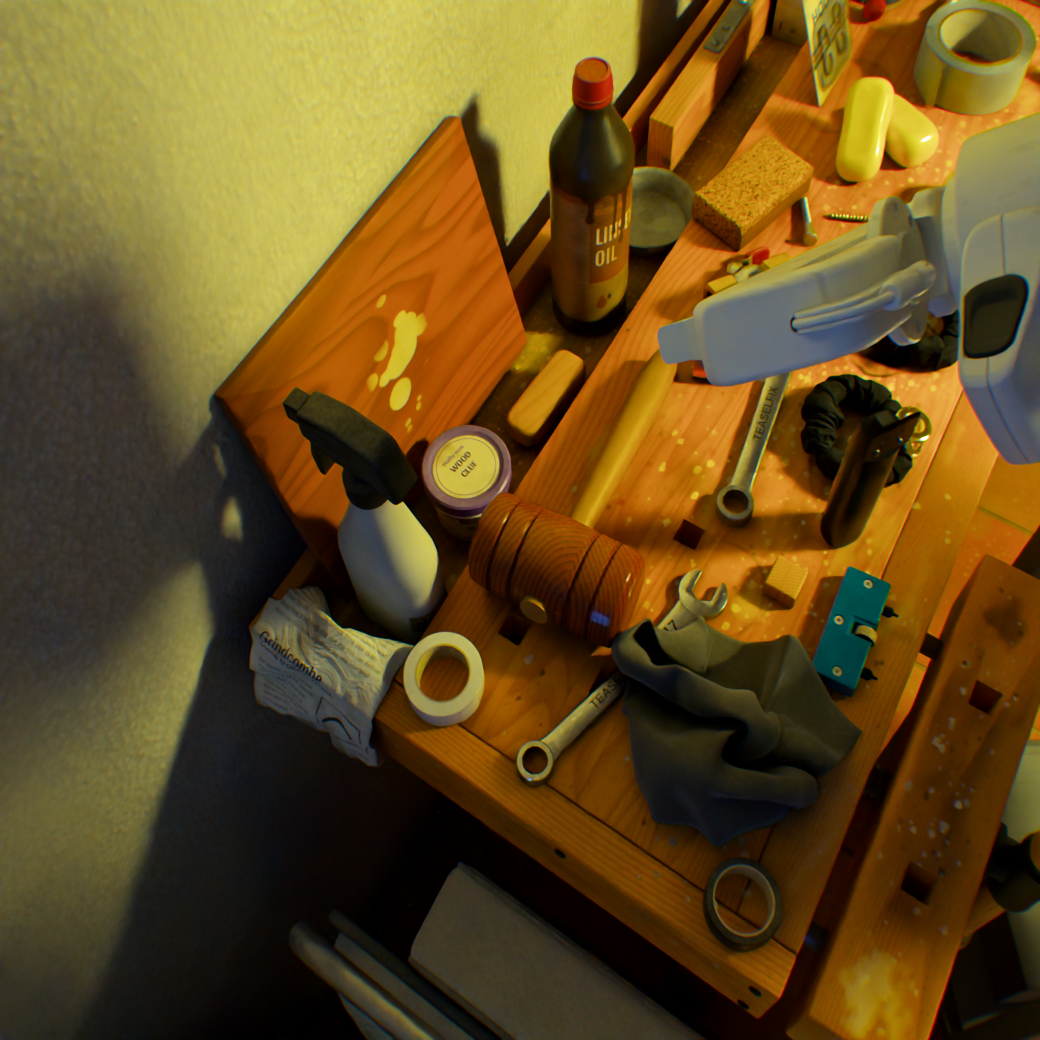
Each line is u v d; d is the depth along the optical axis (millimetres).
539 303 995
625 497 826
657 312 920
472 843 1555
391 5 684
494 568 737
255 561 813
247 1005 1196
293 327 712
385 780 1315
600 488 786
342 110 681
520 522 736
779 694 715
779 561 772
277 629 778
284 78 619
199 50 552
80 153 513
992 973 1277
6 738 640
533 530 732
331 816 1194
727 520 800
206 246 619
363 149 721
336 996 1062
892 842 681
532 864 1535
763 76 1141
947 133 1012
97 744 726
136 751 774
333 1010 1451
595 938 1478
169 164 567
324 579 838
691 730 697
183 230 596
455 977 775
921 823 686
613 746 725
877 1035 626
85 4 480
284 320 707
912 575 777
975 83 994
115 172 538
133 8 504
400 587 741
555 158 827
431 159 786
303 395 664
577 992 758
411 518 726
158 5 516
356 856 1339
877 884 669
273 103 619
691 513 815
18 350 528
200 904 981
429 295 827
